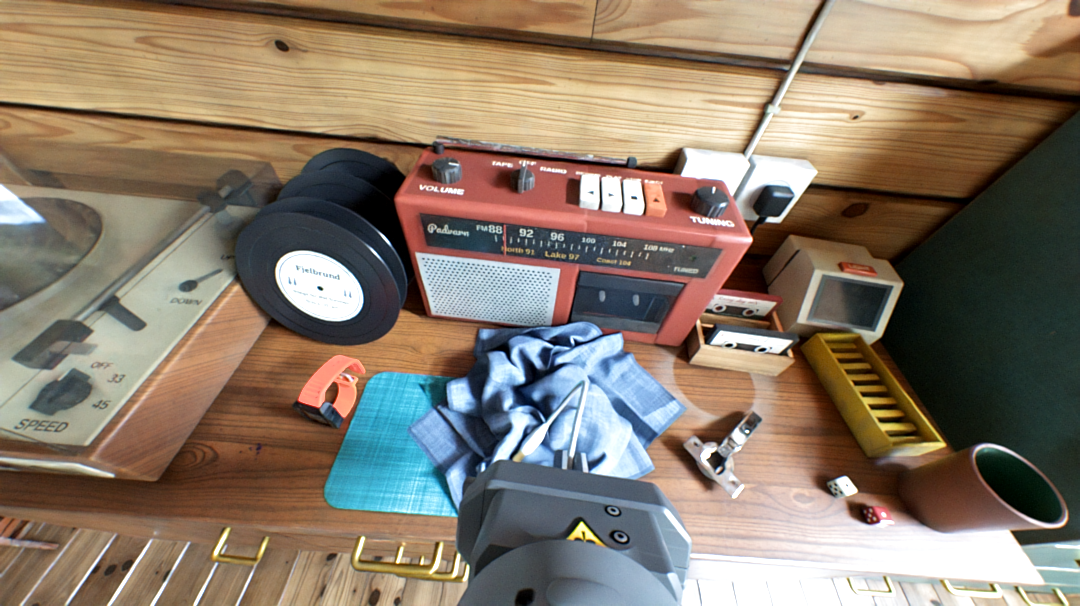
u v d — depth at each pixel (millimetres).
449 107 452
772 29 374
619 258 360
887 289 466
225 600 820
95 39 415
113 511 317
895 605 910
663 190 374
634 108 441
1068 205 401
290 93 450
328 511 329
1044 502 311
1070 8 348
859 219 546
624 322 440
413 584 864
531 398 386
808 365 478
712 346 437
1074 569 537
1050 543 392
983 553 348
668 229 330
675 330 444
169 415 328
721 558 329
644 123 454
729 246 337
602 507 171
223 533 459
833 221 551
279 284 384
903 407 420
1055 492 307
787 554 335
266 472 346
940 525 349
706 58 410
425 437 376
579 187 362
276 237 350
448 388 391
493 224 341
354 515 328
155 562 854
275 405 389
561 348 429
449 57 409
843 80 410
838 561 334
